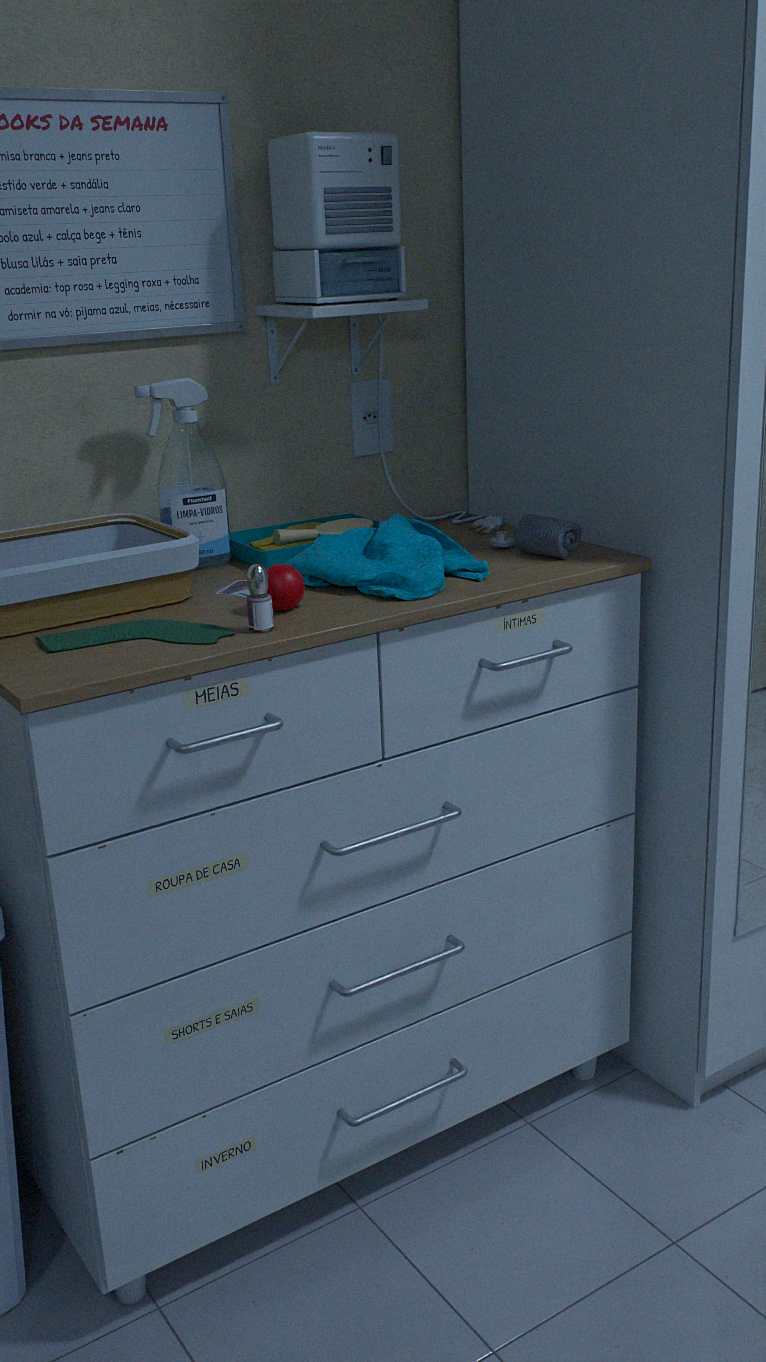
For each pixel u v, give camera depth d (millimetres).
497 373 2049
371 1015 1751
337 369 2000
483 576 1722
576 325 1874
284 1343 1629
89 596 1599
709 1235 1775
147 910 1510
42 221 1687
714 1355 1586
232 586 1748
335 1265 1750
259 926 1607
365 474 2078
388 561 1746
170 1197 1637
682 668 1842
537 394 1979
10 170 1649
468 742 1723
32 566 1541
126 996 1527
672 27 1614
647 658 1899
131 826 1470
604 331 1829
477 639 1686
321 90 1869
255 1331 1649
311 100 1864
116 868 1473
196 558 1672
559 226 1860
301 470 2010
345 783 1625
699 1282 1697
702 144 1614
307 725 1570
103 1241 1596
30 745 1379
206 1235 1687
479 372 2087
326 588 1720
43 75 1653
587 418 1897
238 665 1495
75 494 1817
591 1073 2105
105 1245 1600
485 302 2037
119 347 1799
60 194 1691
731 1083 2087
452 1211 1838
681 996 1998
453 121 2003
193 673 1450
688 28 1594
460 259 2075
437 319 2079
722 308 1643
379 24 1893
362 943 1709
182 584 1670
